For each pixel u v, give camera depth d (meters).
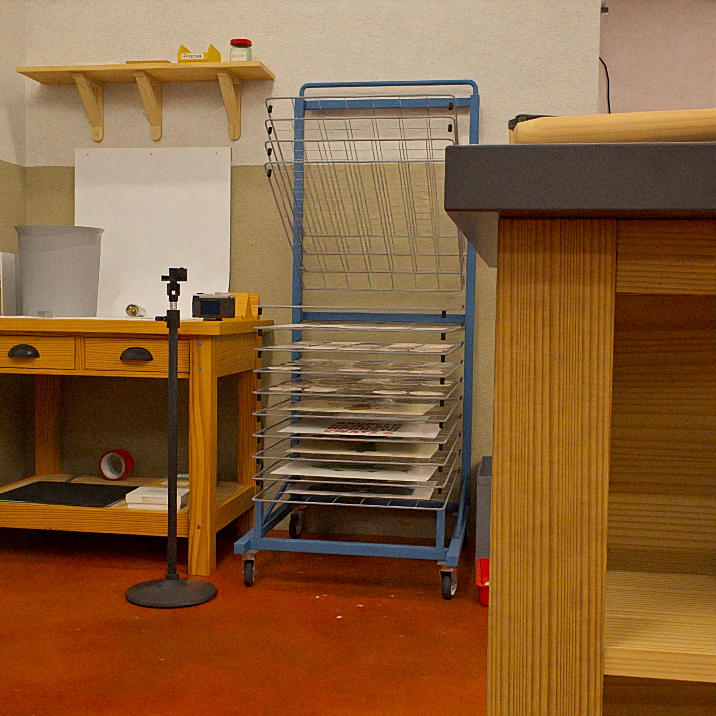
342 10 3.357
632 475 0.842
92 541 3.281
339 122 3.380
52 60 3.537
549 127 0.611
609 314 0.582
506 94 3.283
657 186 0.540
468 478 3.279
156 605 2.570
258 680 2.096
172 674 2.122
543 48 3.255
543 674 0.600
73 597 2.660
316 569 2.980
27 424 3.631
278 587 2.785
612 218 0.579
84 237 3.092
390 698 2.012
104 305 3.468
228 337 3.036
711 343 0.826
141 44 3.480
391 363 3.114
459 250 3.052
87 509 2.945
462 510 3.008
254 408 3.366
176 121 3.474
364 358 3.411
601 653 0.594
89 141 3.531
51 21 3.530
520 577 0.599
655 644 0.604
